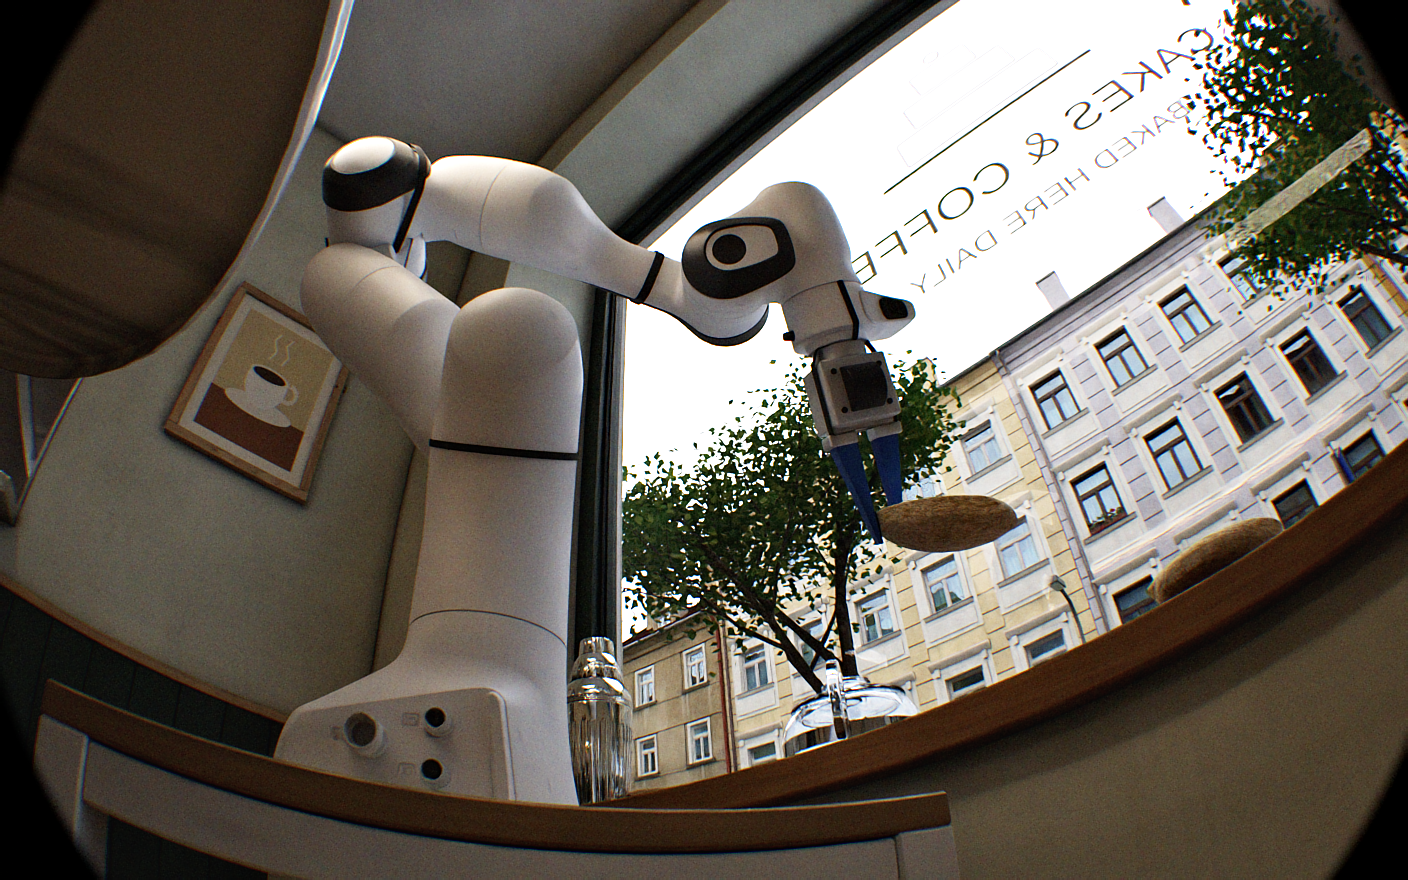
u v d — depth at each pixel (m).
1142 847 0.315
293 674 1.237
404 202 0.633
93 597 0.918
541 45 1.988
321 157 2.014
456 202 0.671
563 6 1.887
